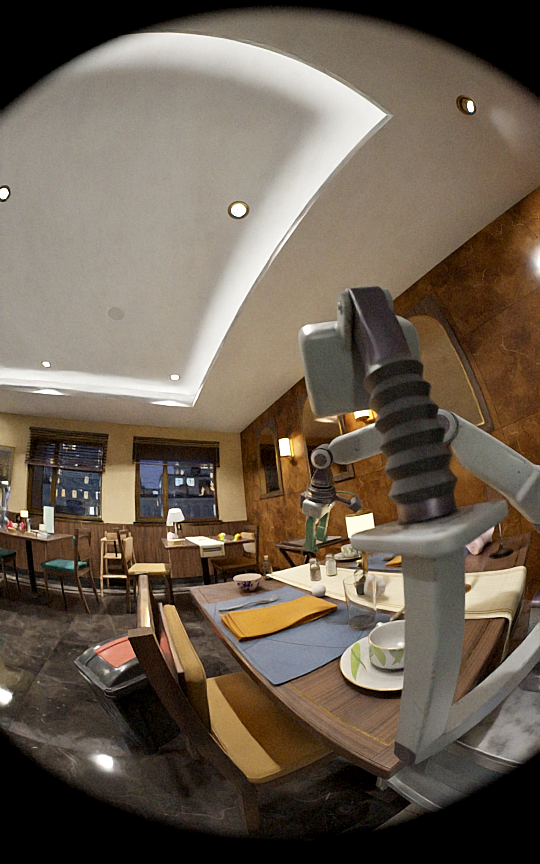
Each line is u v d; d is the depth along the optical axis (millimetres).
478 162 437
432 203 818
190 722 139
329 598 563
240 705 323
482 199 665
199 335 2170
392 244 1156
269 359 2307
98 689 273
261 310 1690
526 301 752
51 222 697
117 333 1888
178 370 2655
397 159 606
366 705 141
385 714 114
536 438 763
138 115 330
